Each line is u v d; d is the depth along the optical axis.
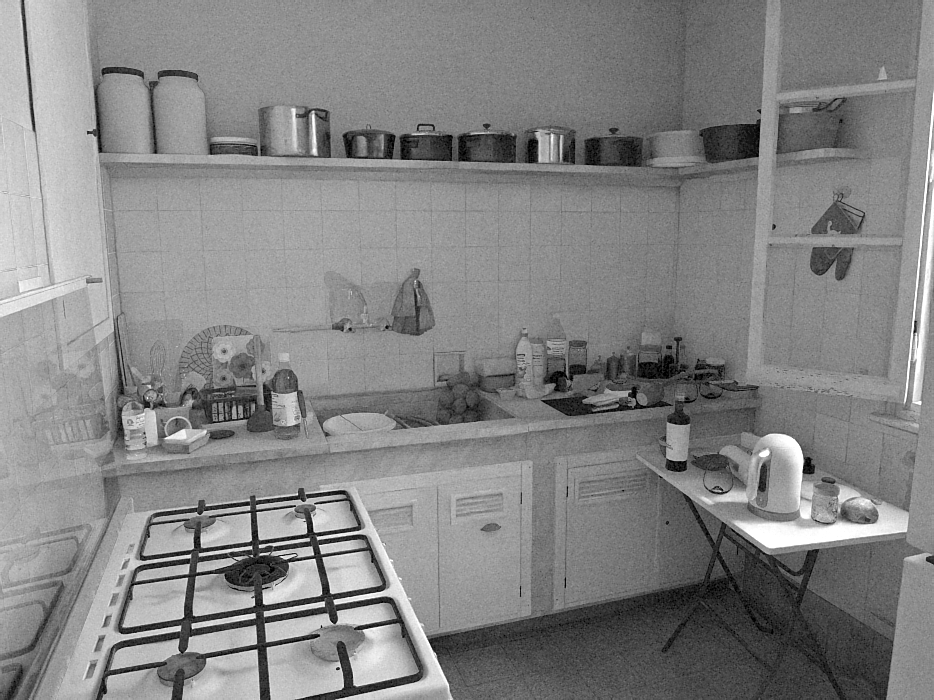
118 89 2.222
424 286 2.911
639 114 3.123
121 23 2.402
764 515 2.022
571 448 2.589
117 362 2.407
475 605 2.536
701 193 3.095
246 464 2.205
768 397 2.770
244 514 1.718
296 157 2.425
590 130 3.056
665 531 2.771
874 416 2.240
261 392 2.385
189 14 2.468
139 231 2.521
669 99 3.161
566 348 3.179
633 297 3.253
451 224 2.907
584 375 2.933
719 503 2.142
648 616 2.855
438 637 2.629
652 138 2.937
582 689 2.399
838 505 2.114
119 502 1.652
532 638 2.707
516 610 2.598
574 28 2.955
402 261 2.863
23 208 1.435
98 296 2.110
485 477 2.467
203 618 1.237
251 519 1.614
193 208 2.569
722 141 2.557
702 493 2.225
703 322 3.138
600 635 2.723
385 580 1.367
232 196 2.608
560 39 2.942
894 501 2.247
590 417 2.547
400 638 1.189
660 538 2.760
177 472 2.139
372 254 2.818
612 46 3.026
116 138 2.245
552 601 2.662
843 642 2.456
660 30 3.090
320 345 2.806
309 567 1.444
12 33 1.436
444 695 1.056
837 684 2.175
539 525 2.600
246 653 1.146
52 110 1.678
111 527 1.516
